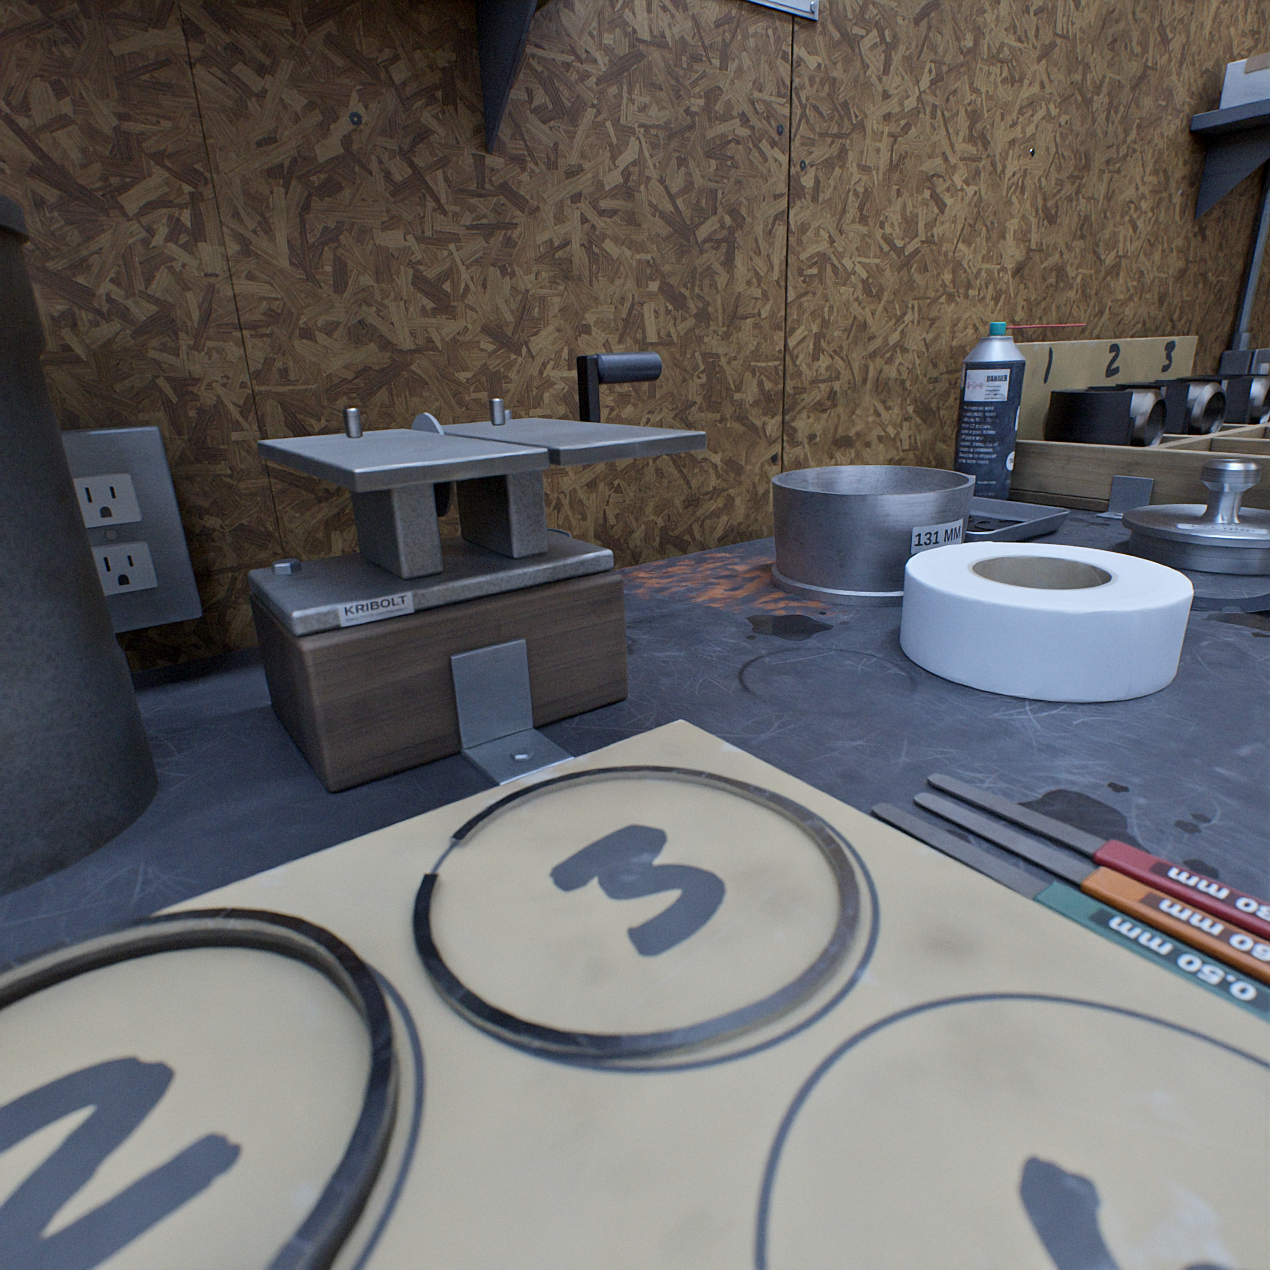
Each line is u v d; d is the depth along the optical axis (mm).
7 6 417
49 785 310
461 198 575
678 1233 150
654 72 637
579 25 593
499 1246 149
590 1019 199
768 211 738
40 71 431
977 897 237
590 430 388
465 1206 156
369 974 203
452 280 586
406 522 377
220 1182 162
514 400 639
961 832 320
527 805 295
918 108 815
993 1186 156
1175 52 1062
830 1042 190
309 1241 141
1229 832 314
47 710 306
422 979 214
